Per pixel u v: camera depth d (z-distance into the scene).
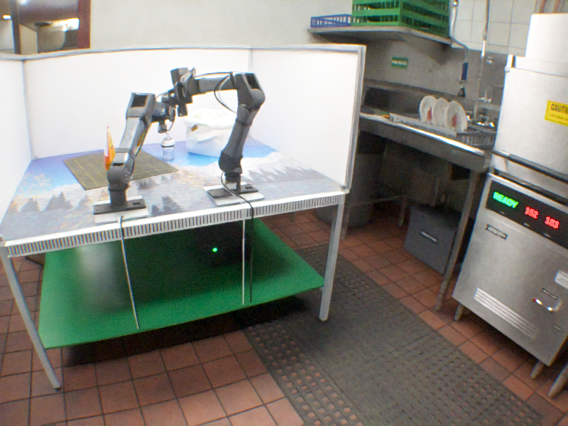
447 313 1.929
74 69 1.732
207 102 2.184
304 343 1.697
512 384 1.396
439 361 1.584
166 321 1.453
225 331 1.752
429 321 1.866
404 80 2.758
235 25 2.670
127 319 1.437
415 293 2.110
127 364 1.482
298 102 1.797
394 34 2.285
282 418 1.299
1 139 1.163
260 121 2.211
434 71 2.469
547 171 1.182
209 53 2.062
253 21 2.719
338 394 1.414
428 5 2.083
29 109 1.685
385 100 2.944
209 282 1.735
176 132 2.169
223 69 2.144
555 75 1.162
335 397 1.399
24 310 1.085
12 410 1.124
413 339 1.728
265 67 2.046
